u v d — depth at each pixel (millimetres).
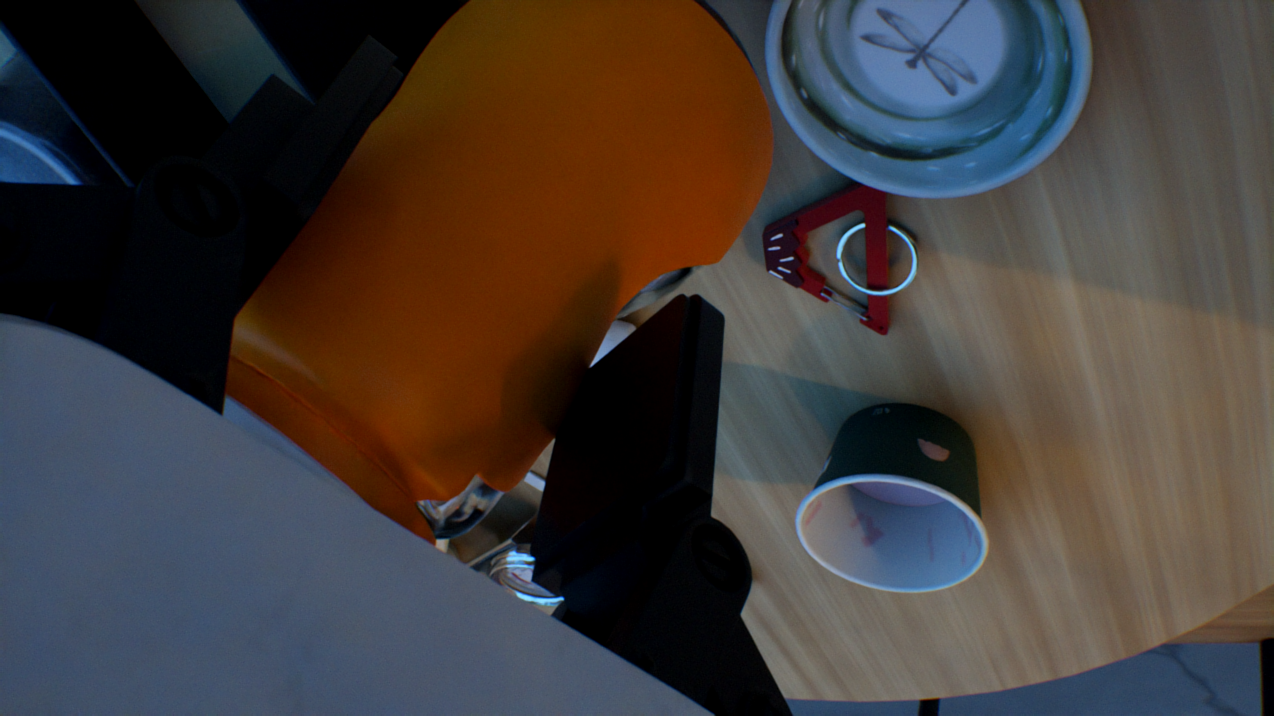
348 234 144
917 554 451
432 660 82
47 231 93
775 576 553
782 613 578
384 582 84
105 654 63
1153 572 462
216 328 95
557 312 157
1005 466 440
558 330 157
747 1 322
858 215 369
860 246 379
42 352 74
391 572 85
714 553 131
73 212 97
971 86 310
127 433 75
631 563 131
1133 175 323
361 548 85
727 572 130
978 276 372
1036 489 444
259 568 76
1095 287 359
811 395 443
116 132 328
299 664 73
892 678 598
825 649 594
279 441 130
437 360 141
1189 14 279
